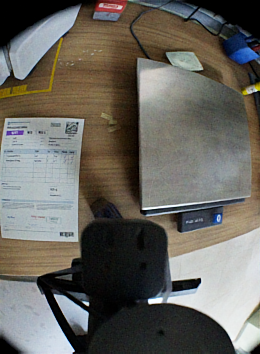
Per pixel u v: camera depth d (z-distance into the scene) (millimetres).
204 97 306
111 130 298
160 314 60
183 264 1461
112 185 309
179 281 173
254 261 1945
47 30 157
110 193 309
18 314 293
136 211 328
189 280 175
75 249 296
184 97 290
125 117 304
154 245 93
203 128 309
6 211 246
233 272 1773
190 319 59
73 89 266
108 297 89
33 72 233
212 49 365
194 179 310
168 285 103
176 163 294
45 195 270
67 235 288
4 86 216
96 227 90
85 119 281
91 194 298
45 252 278
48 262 280
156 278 92
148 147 275
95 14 228
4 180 241
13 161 244
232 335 2269
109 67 281
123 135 306
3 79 204
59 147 270
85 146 287
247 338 2086
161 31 306
